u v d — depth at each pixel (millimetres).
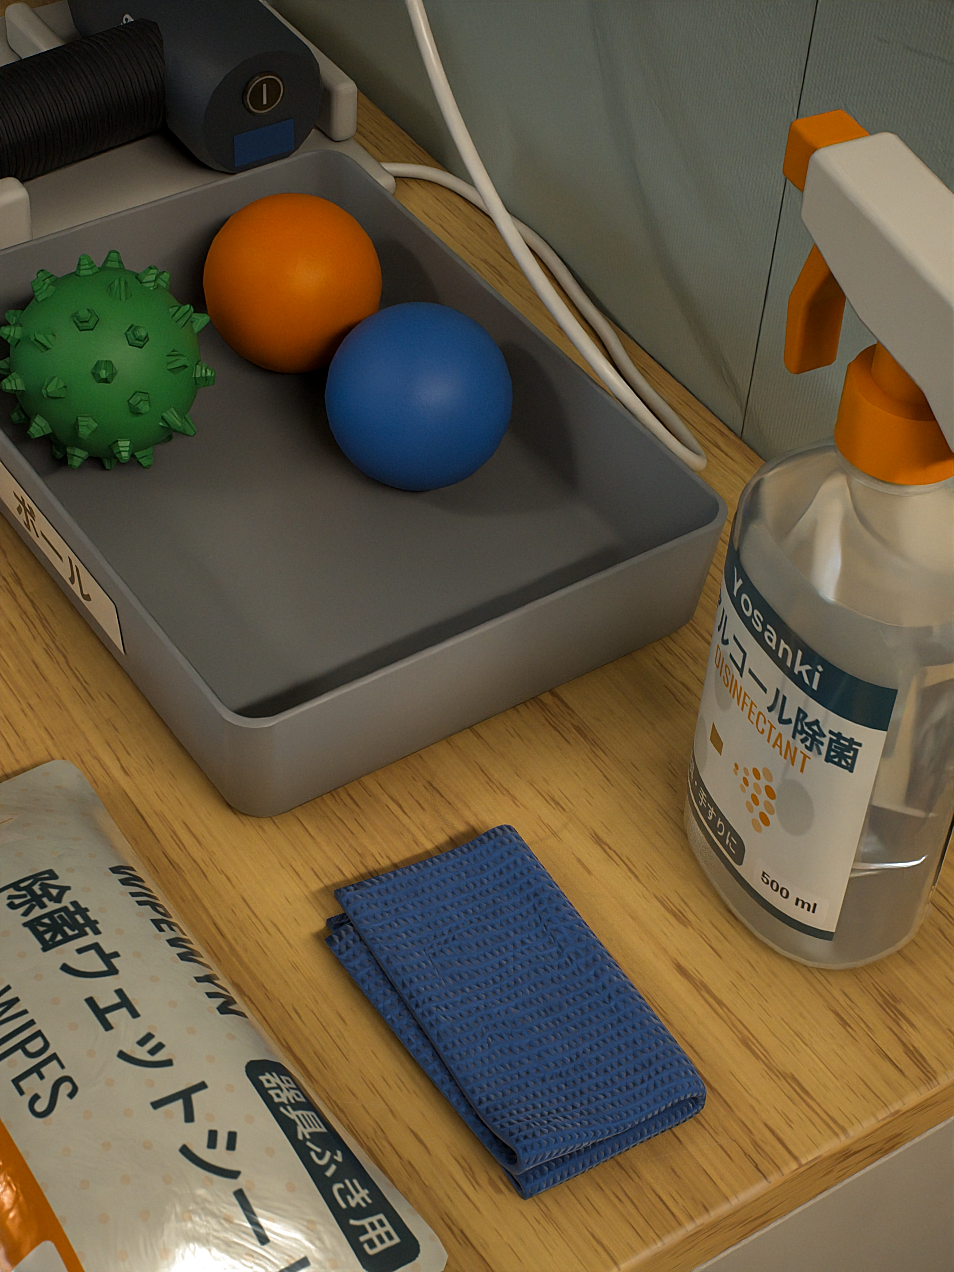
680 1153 615
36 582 755
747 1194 608
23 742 706
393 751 698
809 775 609
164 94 885
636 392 840
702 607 764
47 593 752
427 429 750
